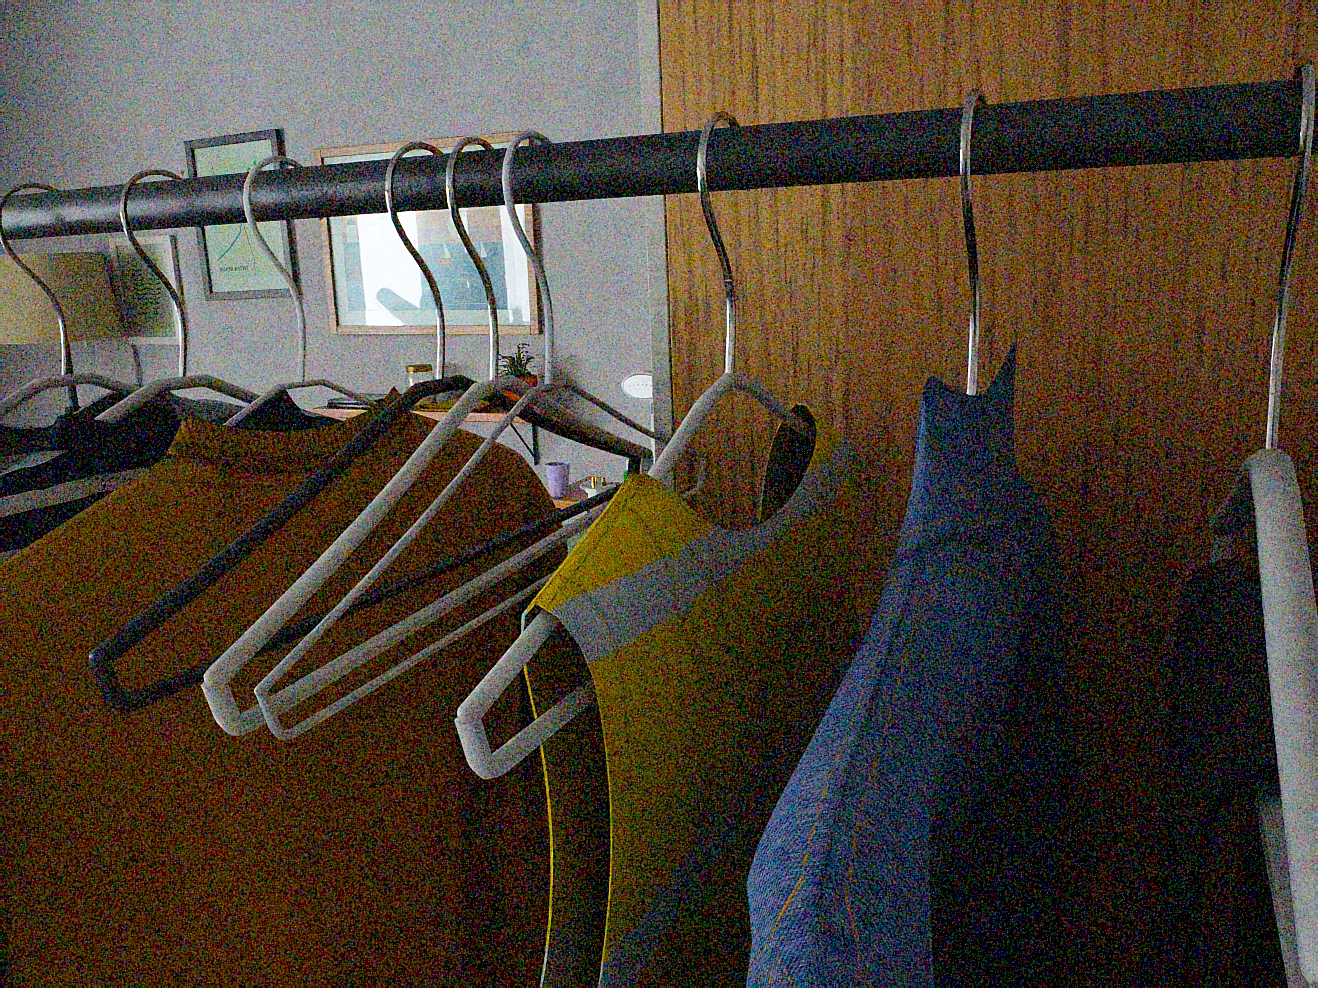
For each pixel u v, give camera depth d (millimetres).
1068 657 700
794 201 708
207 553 469
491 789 716
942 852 413
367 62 2489
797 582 484
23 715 400
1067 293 652
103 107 2856
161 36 2722
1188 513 651
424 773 617
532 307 2431
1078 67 623
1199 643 424
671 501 373
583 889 381
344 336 2690
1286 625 290
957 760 361
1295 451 620
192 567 462
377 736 584
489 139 2383
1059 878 735
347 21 2487
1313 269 596
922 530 341
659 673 359
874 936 241
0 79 2993
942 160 384
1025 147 371
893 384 708
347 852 565
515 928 737
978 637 341
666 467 386
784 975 240
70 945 421
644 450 671
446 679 635
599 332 2395
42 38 2893
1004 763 561
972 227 382
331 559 383
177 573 455
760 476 761
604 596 329
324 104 2563
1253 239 605
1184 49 599
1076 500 676
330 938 549
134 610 438
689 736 388
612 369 2402
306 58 2556
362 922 578
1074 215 641
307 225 2662
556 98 2315
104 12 2783
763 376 743
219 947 495
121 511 438
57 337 2736
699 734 396
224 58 2655
